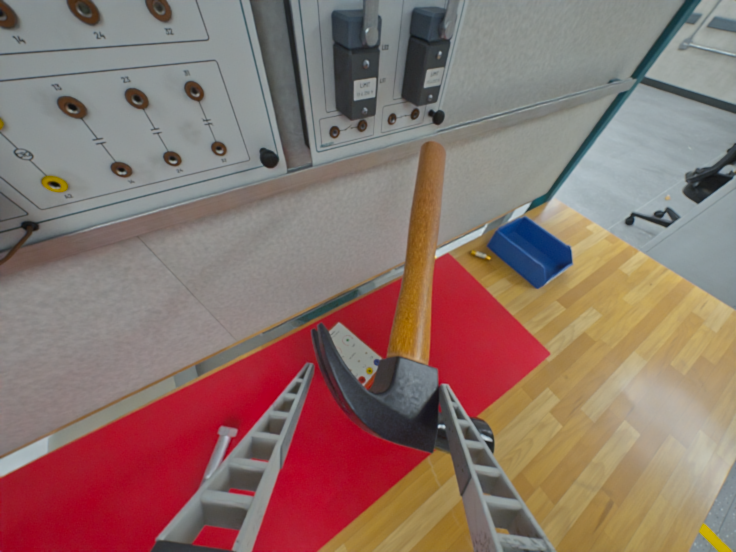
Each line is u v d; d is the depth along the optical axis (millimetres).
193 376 1027
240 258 354
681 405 487
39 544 336
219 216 295
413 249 199
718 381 519
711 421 473
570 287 642
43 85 148
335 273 508
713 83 3985
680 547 369
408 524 368
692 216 1556
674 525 383
